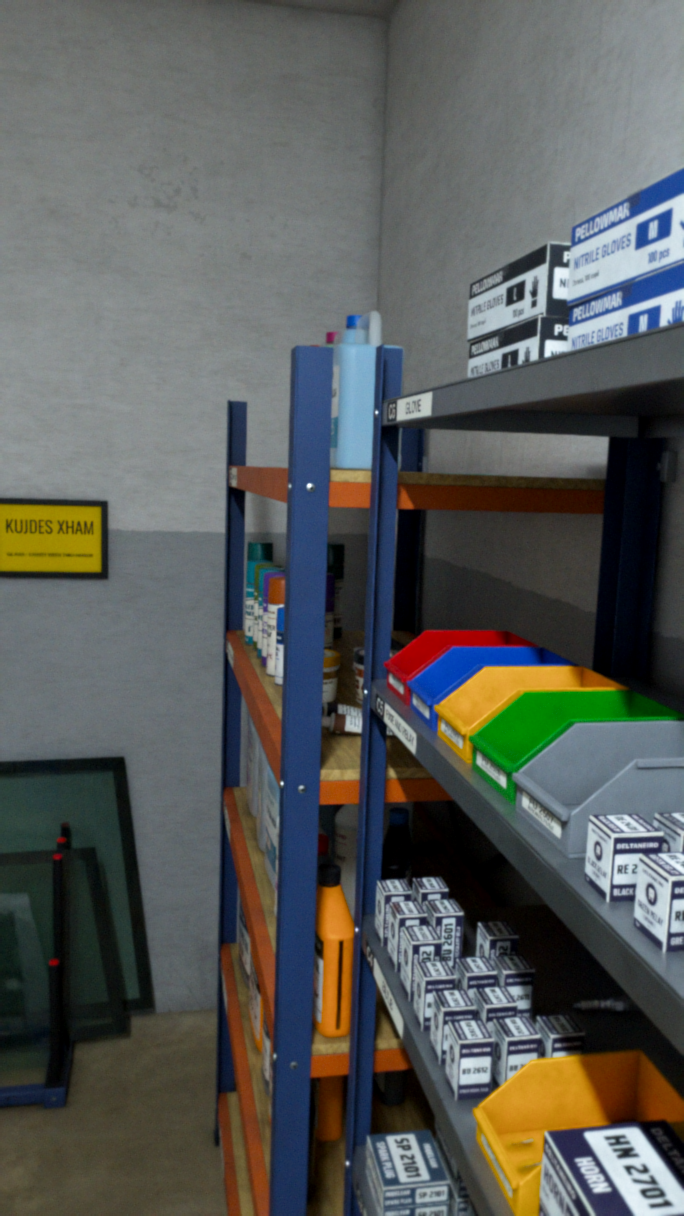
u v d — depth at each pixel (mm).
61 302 2928
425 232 2559
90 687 3113
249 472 1921
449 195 2354
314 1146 1735
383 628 1330
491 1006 1041
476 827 2133
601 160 1557
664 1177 718
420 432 2536
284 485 1416
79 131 2868
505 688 1067
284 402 3098
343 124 3008
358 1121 1434
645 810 738
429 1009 1098
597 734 834
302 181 3010
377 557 1314
